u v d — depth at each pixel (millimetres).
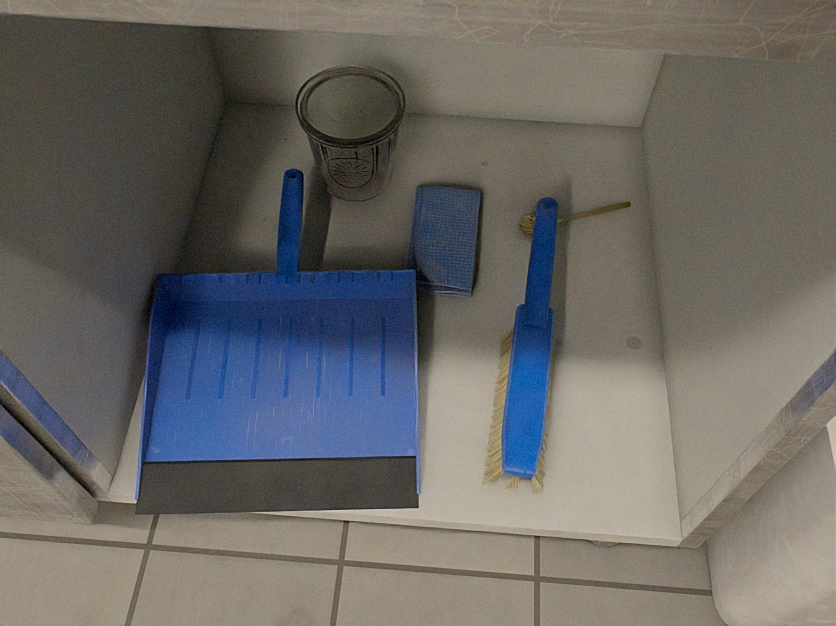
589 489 693
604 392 745
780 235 510
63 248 579
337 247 834
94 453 655
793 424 474
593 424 727
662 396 743
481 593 798
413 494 688
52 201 558
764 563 670
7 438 544
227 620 782
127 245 691
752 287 551
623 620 785
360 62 886
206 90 874
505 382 725
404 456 703
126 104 669
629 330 781
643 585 803
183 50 795
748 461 539
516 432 657
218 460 700
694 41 227
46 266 556
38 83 529
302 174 815
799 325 473
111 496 691
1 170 494
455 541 826
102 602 791
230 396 735
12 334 519
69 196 582
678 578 807
